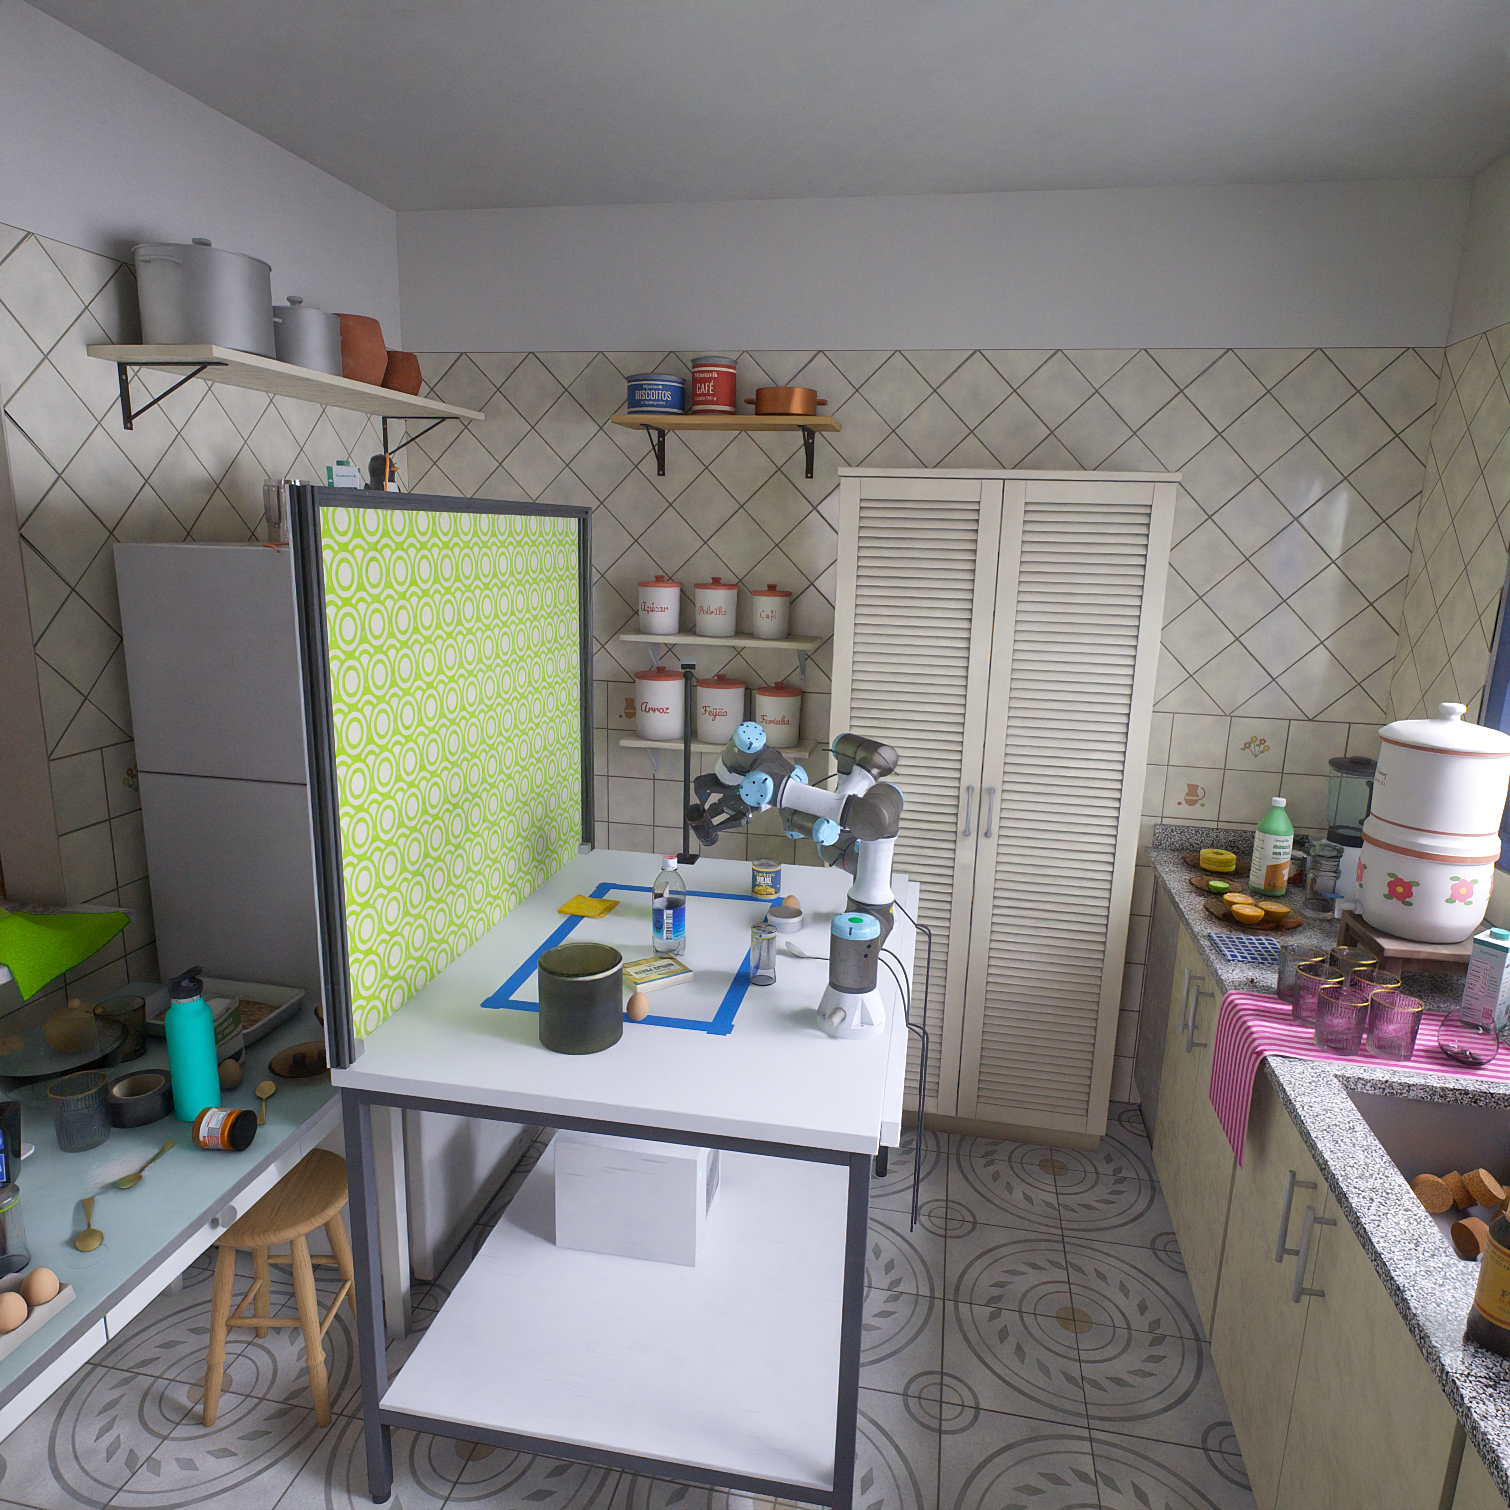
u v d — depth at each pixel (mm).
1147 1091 3091
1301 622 2939
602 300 3131
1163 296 2836
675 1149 2200
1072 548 2663
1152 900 3188
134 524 2273
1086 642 2704
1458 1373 1171
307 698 1576
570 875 2686
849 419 3062
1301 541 2895
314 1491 1935
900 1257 2604
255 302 2202
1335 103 2227
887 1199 2829
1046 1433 2104
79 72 2063
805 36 1991
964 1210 2792
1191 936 2498
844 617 2810
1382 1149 1601
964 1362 2279
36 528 2034
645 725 3202
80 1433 2044
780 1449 1791
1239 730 3033
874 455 3069
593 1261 2236
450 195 3022
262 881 2274
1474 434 2539
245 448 2604
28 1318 1322
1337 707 2968
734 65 2124
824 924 2399
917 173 2730
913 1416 2136
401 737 1874
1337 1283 1559
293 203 2725
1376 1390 1405
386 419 3217
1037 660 2747
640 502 3236
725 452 3152
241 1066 1979
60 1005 2166
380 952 1849
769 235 3000
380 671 1789
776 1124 1588
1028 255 2879
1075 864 2833
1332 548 2884
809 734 3287
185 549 2139
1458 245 2680
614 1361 1970
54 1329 1331
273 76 2238
